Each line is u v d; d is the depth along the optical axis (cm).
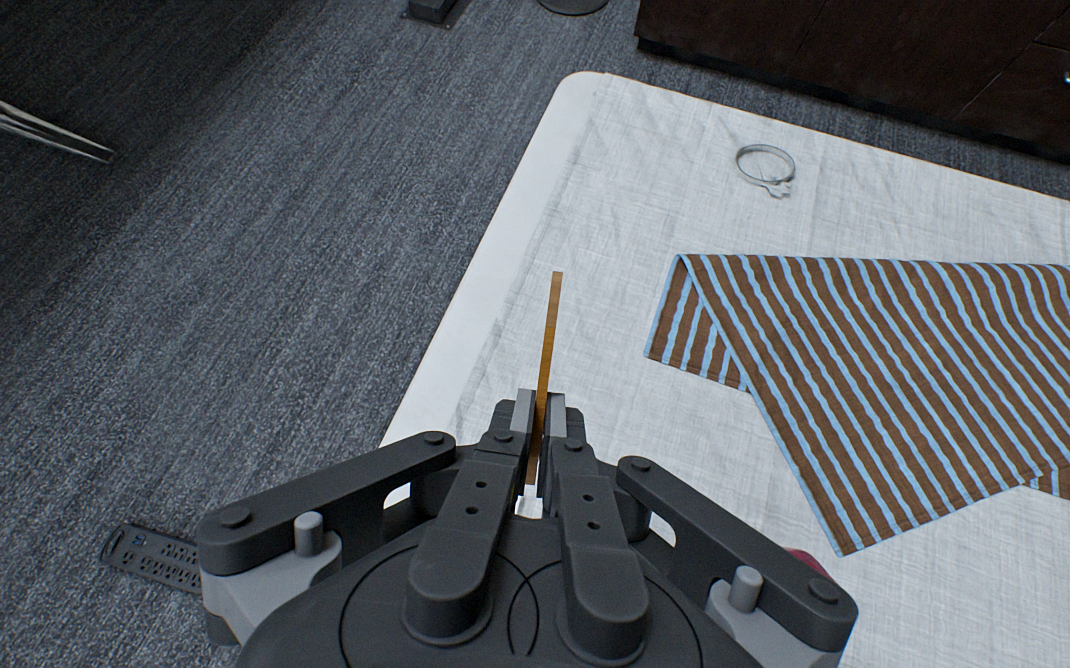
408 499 13.1
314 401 113.7
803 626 8.6
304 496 9.8
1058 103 133.8
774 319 43.5
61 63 155.0
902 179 50.8
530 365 41.2
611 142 51.6
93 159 135.7
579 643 7.2
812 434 39.5
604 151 51.1
